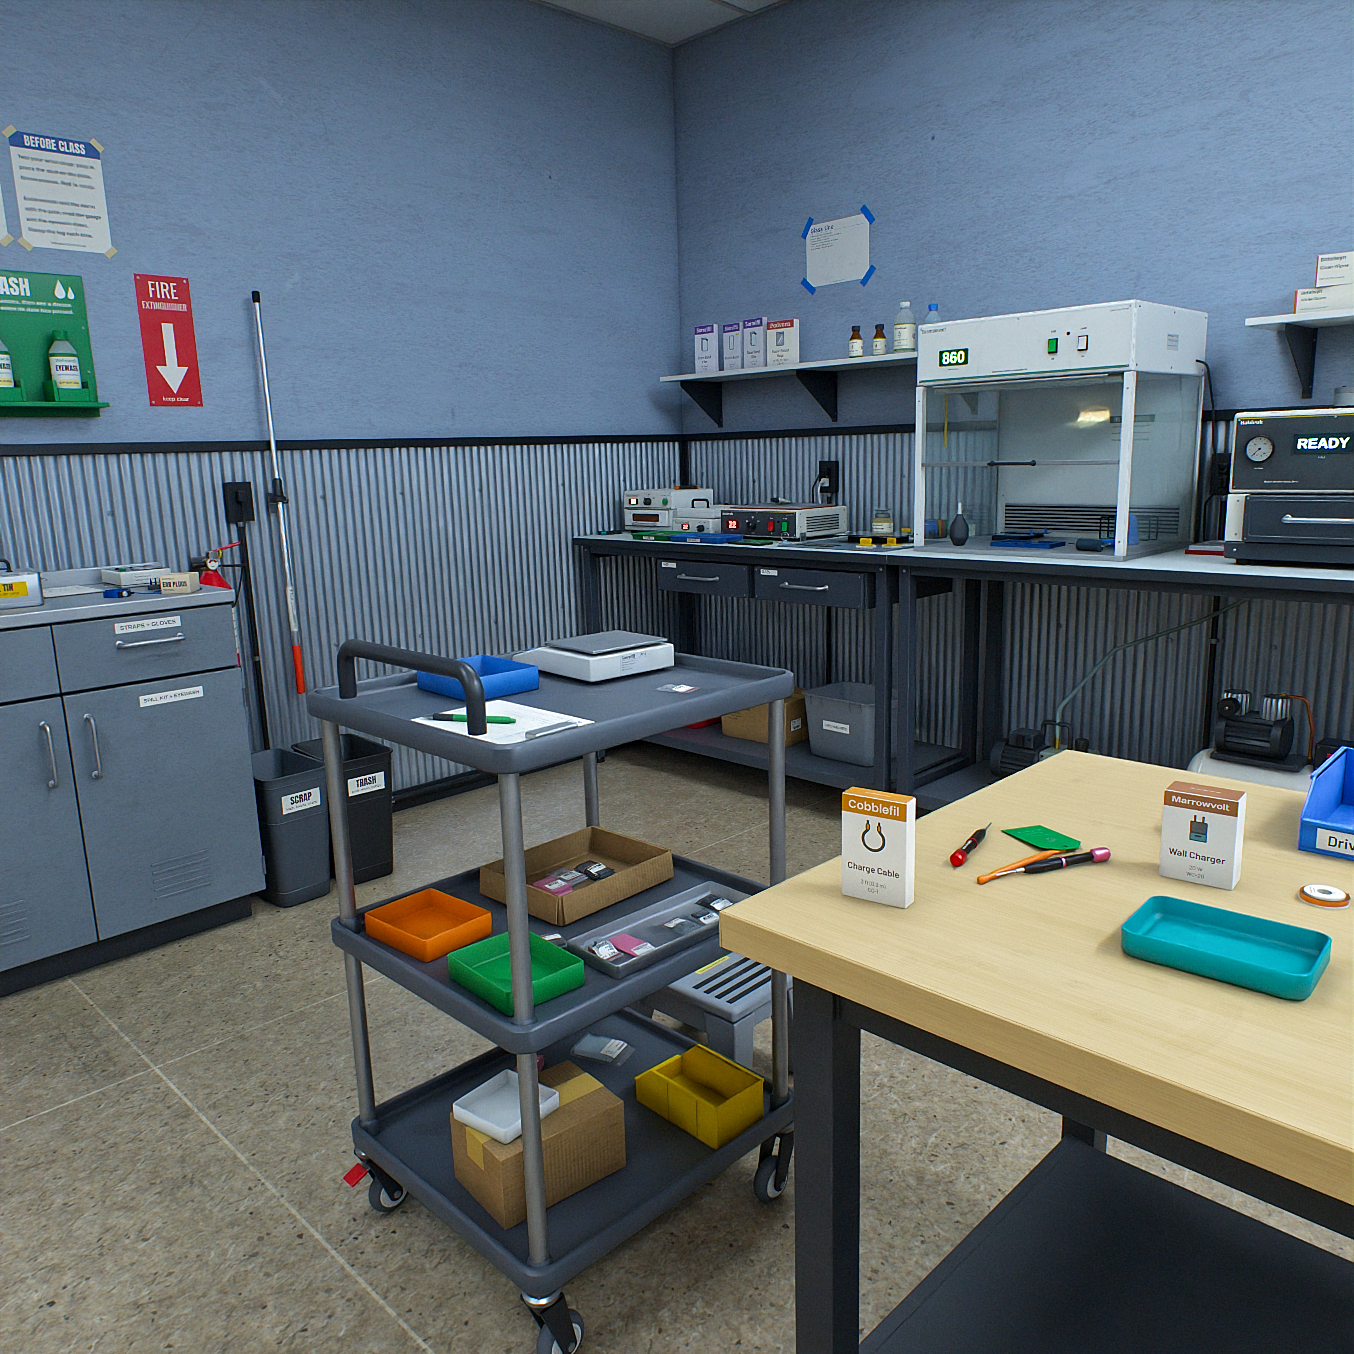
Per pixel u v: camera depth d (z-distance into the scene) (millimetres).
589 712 1483
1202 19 2932
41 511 2881
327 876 3049
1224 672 3149
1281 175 2861
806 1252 1118
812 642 4224
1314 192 2814
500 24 3704
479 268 3763
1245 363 2996
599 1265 1632
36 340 2834
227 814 2781
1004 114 3362
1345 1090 748
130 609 2547
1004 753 3232
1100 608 3381
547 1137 1517
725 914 1062
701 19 4000
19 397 2749
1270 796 1357
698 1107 1664
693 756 4332
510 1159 1479
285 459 3337
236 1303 1579
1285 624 3014
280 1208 1778
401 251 3546
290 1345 1501
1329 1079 761
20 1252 1695
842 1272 1111
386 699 1601
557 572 4154
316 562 3449
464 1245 1682
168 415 3095
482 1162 1516
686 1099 1683
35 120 2777
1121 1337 1207
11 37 2719
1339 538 2411
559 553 4143
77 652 2482
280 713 3427
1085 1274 1300
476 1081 1851
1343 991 880
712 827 3511
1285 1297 1256
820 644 4201
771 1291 1571
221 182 3120
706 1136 1661
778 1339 1486
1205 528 3056
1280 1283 1277
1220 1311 1239
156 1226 1744
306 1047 2264
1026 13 3263
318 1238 1706
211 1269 1647
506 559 3971
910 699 3192
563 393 4090
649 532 3958
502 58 3726
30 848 2463
